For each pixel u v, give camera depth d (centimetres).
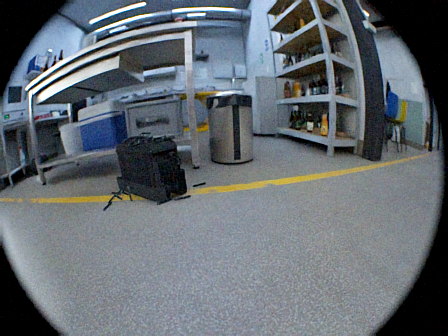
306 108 181.3
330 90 93.1
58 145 203.1
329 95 95.8
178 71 355.9
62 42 140.7
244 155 100.3
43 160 118.7
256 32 259.8
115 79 96.4
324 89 108.0
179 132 107.6
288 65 148.3
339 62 84.3
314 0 61.4
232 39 340.3
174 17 243.7
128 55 84.0
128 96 322.6
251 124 98.9
